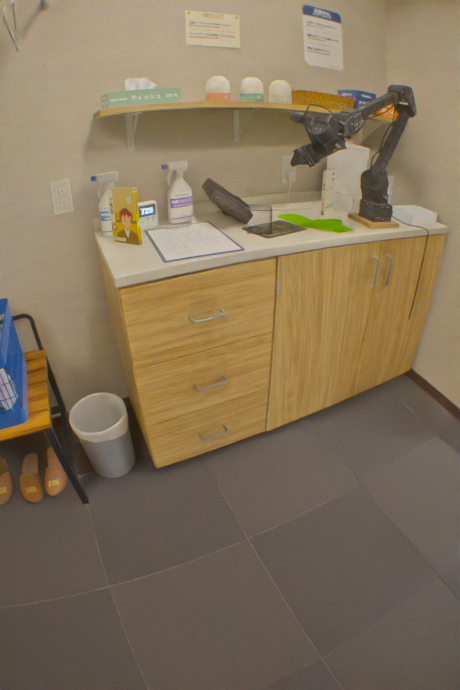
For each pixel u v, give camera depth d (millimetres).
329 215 1307
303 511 1218
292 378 1345
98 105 983
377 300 1324
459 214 1247
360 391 1612
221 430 1337
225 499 1283
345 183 1298
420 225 1264
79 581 985
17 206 1051
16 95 845
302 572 1018
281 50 1081
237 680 720
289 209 1354
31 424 996
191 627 874
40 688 629
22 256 1148
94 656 765
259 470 1385
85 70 895
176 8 864
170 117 1102
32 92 864
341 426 1553
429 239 1279
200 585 998
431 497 1193
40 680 654
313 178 1456
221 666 762
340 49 1141
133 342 988
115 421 1417
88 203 1157
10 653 711
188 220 1242
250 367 1224
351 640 793
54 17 733
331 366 1411
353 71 1223
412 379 1771
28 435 1533
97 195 1082
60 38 791
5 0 611
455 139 1117
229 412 1301
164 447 1262
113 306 1160
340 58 1167
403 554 1017
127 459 1347
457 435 1435
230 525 1187
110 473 1333
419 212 1313
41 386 1141
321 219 1197
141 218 1157
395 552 1030
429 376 1654
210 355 1125
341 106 1128
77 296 1320
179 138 1158
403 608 849
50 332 1345
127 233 1048
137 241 1044
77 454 1454
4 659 685
